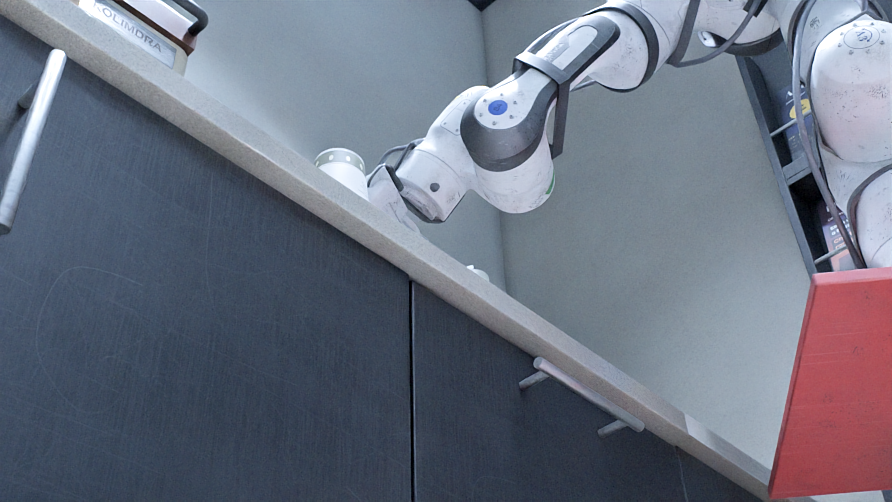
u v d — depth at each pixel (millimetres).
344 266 963
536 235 2413
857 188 1094
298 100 2163
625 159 2315
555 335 1143
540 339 1121
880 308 859
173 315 780
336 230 981
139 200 813
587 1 2717
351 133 2248
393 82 2494
